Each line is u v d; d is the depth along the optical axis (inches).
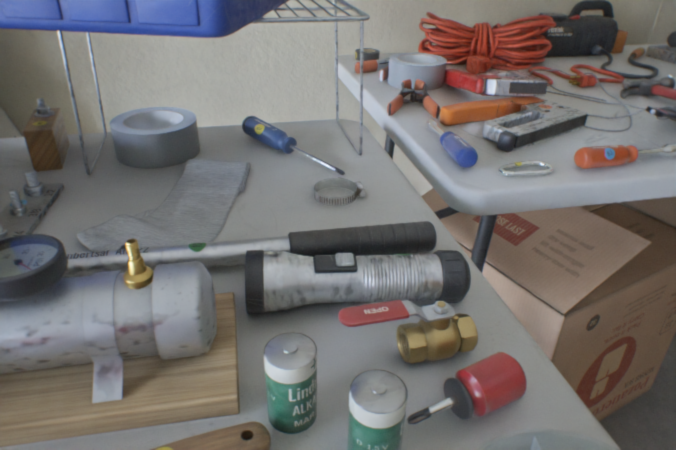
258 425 13.32
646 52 52.60
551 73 46.37
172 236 21.52
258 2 22.18
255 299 16.82
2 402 13.67
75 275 18.68
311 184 26.57
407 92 40.01
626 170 28.74
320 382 15.37
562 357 39.42
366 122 59.16
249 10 21.10
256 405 14.61
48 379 14.36
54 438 13.48
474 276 20.03
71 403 13.68
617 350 44.54
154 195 25.24
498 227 44.30
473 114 34.51
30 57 48.63
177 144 27.82
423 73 40.40
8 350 13.25
